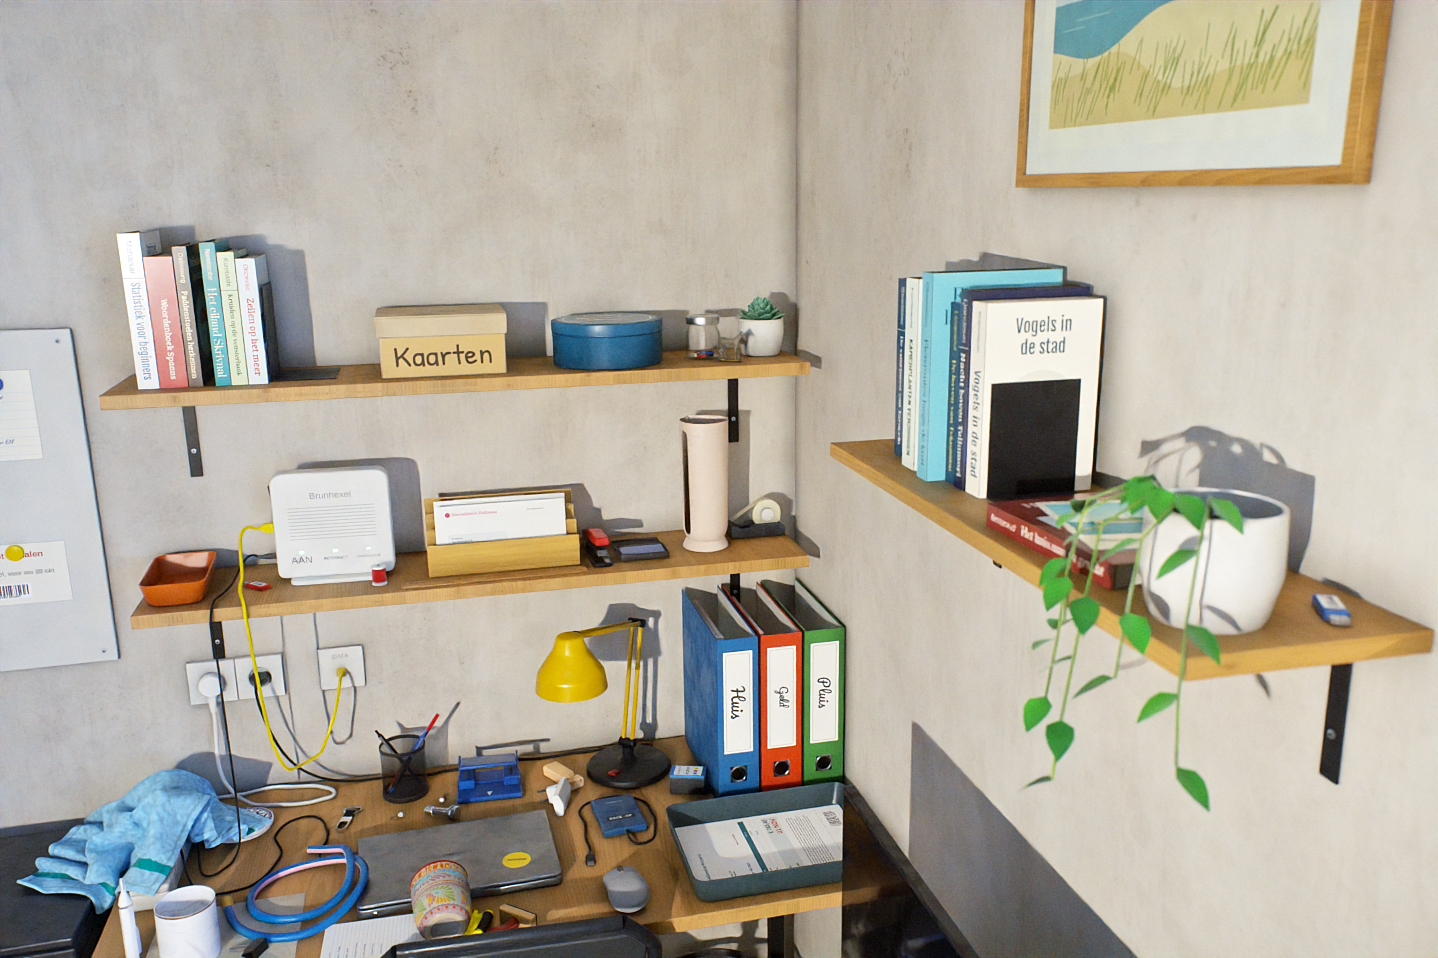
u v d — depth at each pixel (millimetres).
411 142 2040
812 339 2188
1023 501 1137
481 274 2118
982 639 1585
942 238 1617
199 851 2013
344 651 2208
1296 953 1035
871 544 1965
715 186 2183
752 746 2119
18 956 1773
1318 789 993
